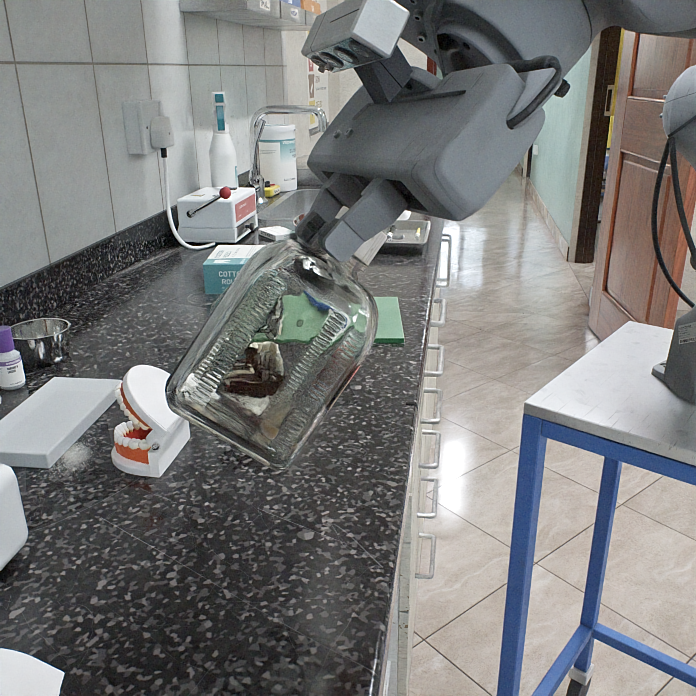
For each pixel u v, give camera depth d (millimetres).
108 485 557
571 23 381
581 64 4408
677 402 845
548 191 5723
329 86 2972
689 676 1213
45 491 550
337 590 442
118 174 1154
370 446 610
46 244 960
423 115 366
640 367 944
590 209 4383
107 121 1110
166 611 426
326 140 479
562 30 380
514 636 975
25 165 906
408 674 1276
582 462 2246
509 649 988
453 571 1766
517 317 3555
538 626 1589
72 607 430
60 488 554
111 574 458
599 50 4057
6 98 861
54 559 473
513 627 971
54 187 973
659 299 2563
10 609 429
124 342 851
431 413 2080
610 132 4543
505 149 327
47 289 952
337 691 370
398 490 546
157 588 445
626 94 2900
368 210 375
